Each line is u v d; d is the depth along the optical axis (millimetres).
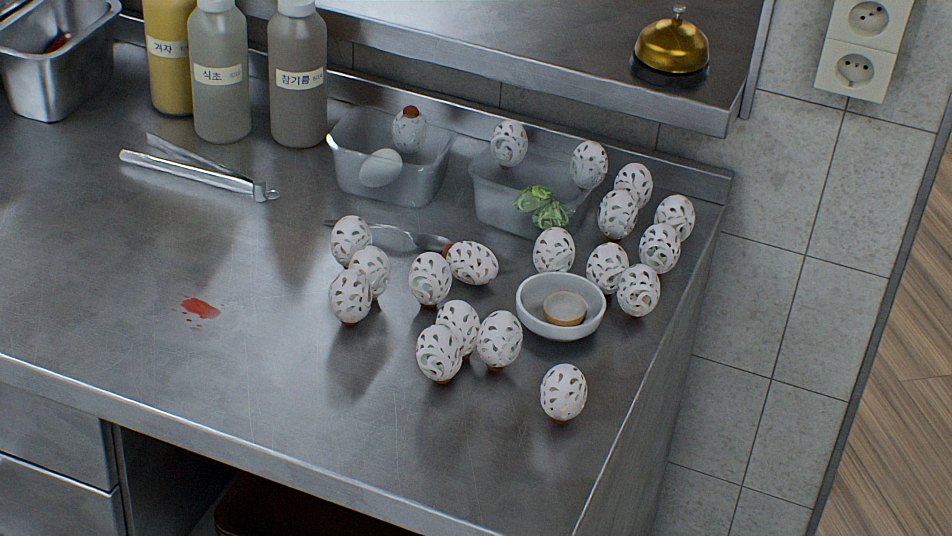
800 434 1734
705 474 1838
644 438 1483
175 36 1566
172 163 1525
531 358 1325
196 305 1355
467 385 1288
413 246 1459
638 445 1446
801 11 1412
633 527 1656
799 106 1474
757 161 1533
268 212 1492
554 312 1343
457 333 1278
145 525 1476
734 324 1676
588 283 1375
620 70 1495
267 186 1532
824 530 2302
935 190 3182
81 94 1631
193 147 1586
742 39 1574
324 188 1536
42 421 1367
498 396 1279
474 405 1267
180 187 1519
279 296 1376
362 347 1322
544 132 1599
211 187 1523
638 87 1471
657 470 1743
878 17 1356
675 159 1560
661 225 1409
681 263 1467
